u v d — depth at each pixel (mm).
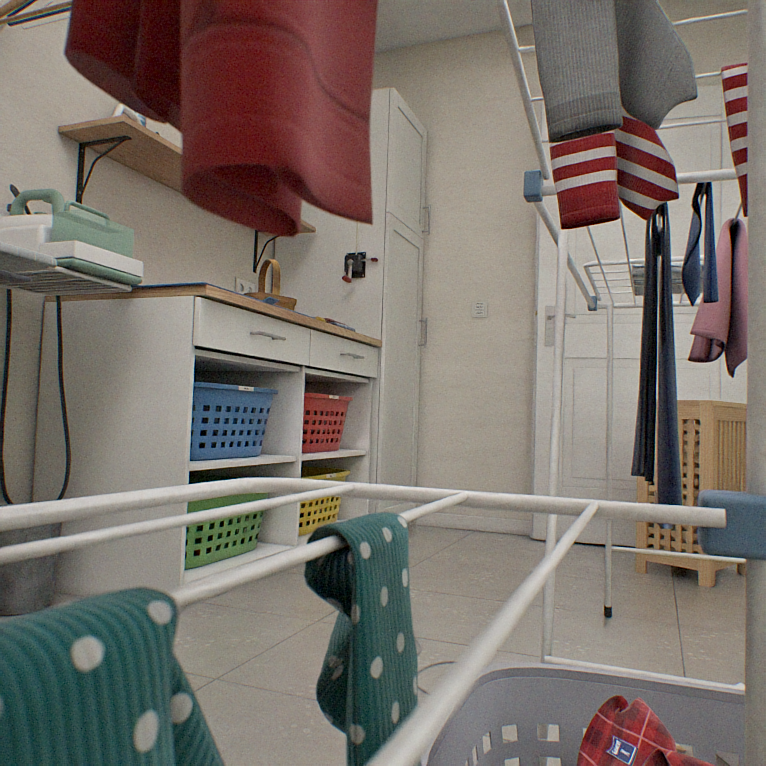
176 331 1890
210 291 1879
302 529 2633
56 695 116
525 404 3354
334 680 301
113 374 1965
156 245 2575
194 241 2787
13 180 1997
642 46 651
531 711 853
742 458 2568
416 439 3517
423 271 3600
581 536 3097
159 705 138
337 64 188
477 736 797
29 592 1775
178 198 2690
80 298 2032
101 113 2311
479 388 3446
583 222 825
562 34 662
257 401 2276
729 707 798
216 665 1461
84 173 2246
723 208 3019
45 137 2100
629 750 660
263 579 2240
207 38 147
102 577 1933
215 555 2107
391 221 3152
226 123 145
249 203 200
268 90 146
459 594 2133
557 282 1112
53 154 2129
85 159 2249
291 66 149
